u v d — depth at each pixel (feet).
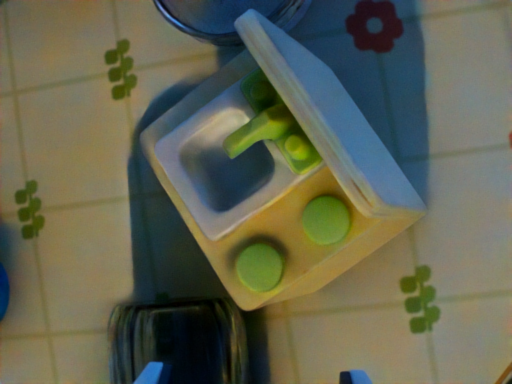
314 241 1.093
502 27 1.336
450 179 1.352
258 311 1.436
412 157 1.371
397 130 1.379
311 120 0.981
